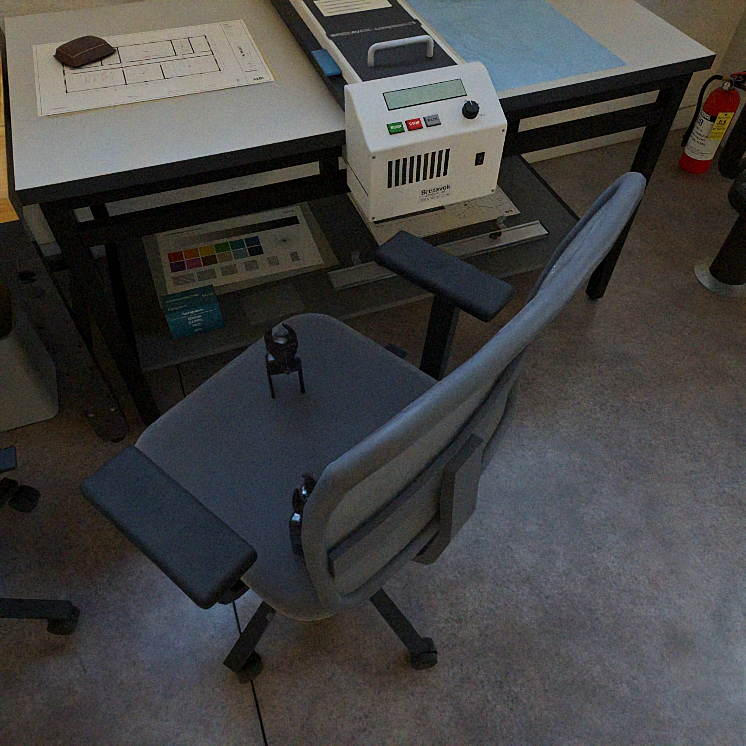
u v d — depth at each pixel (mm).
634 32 1471
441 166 1185
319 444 1079
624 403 1746
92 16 1503
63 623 1319
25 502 1497
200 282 1749
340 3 1375
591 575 1441
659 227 2230
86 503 1545
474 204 1975
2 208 1072
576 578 1436
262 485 1029
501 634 1358
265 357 1079
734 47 2403
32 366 1553
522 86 1315
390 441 451
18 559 1457
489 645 1344
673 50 1414
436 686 1293
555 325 1931
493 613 1385
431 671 1311
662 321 1944
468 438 816
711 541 1496
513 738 1237
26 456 1628
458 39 1447
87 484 796
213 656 1327
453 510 850
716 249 2157
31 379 1568
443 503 851
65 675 1304
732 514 1540
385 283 1754
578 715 1264
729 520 1530
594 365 1832
